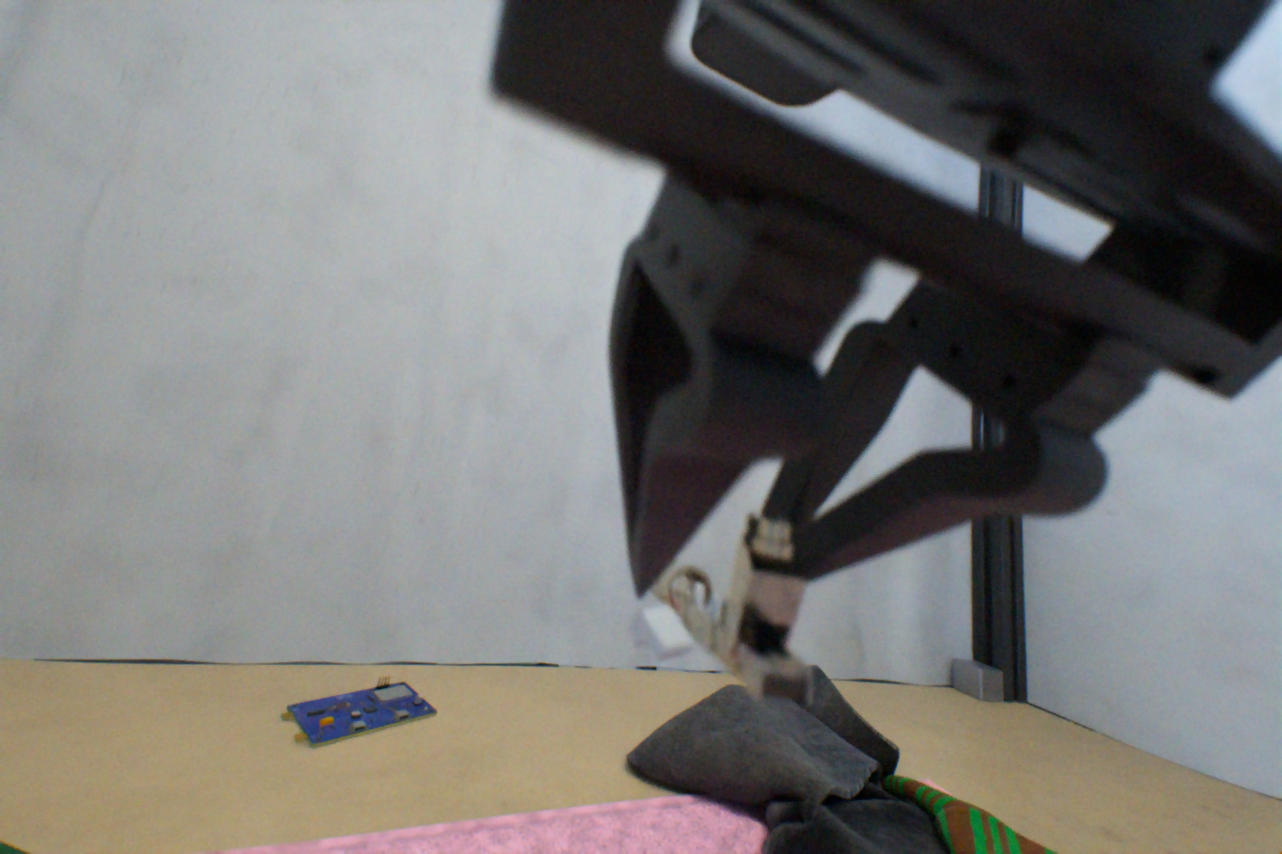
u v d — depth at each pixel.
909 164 0.783
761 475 0.614
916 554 0.678
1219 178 0.058
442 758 0.322
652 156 0.054
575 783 0.317
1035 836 0.348
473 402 0.509
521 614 0.500
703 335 0.063
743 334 0.065
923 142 0.797
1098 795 0.425
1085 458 0.089
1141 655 0.566
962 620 0.694
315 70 0.500
